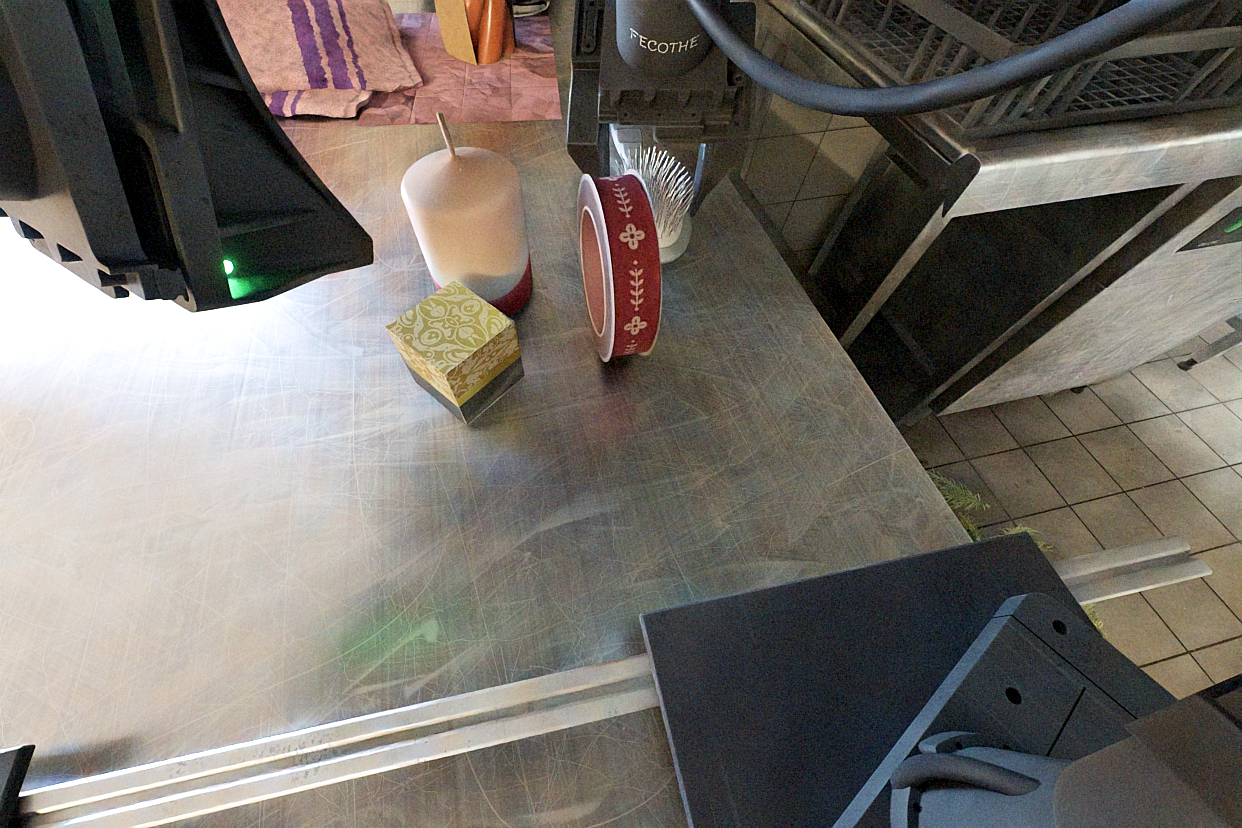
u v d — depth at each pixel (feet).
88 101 0.332
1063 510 4.227
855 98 0.415
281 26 1.480
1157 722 0.228
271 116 0.444
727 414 0.905
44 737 0.621
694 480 0.830
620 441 0.870
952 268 3.779
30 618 0.698
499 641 0.688
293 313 1.034
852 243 4.792
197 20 0.372
